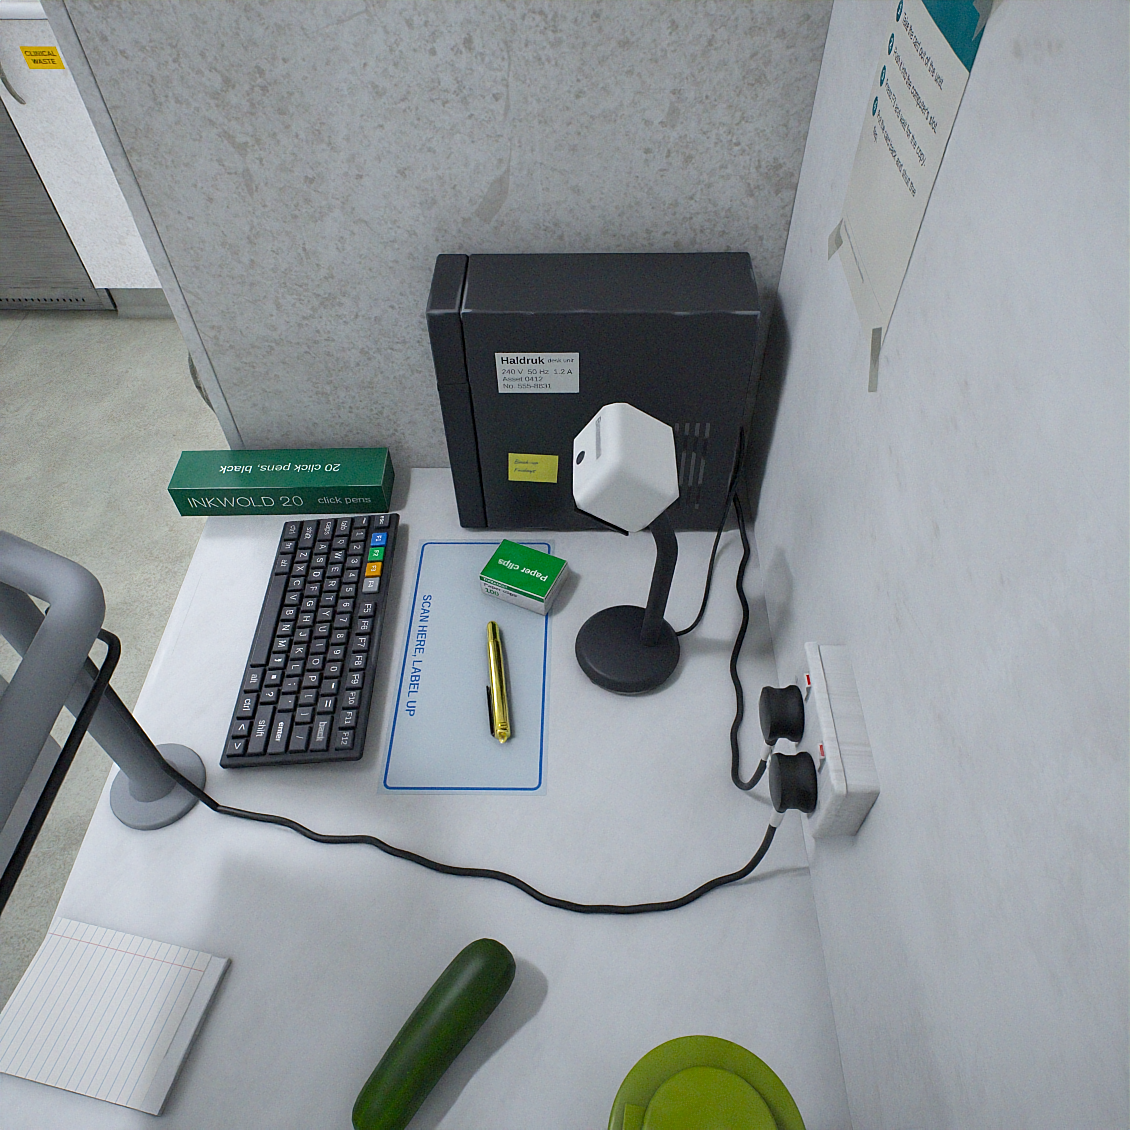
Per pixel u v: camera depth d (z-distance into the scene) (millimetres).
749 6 666
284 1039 651
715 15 671
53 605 491
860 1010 592
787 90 712
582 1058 640
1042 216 357
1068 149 339
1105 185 315
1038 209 361
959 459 435
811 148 726
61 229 2504
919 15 486
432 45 690
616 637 846
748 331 763
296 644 858
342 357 921
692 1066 484
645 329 763
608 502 642
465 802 768
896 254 521
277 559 933
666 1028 651
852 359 611
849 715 584
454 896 716
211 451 997
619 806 763
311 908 711
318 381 946
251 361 927
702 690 837
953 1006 442
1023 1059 372
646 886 718
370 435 1004
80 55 703
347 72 707
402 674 853
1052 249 350
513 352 784
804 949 685
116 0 671
